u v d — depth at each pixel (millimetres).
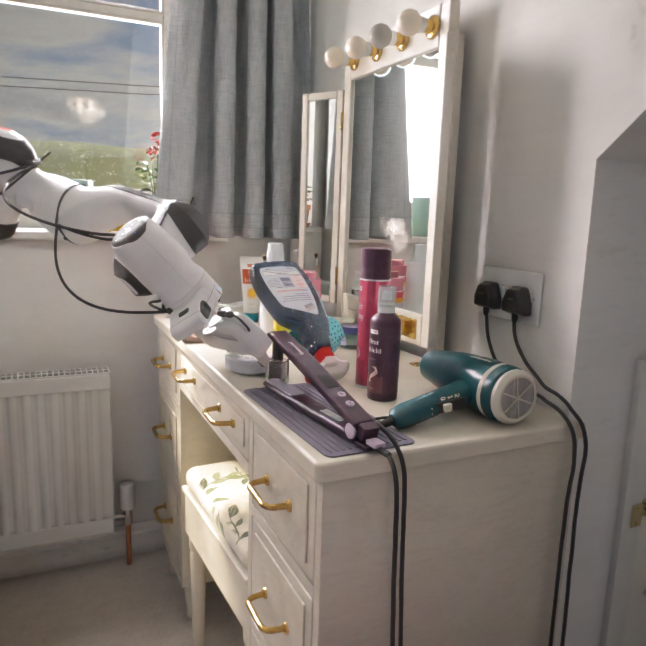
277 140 1637
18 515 1622
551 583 932
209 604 1643
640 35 801
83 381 1633
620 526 1027
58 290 1662
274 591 889
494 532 860
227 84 1565
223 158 1597
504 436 826
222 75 1561
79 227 1142
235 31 1559
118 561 1826
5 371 1640
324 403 925
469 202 1132
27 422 1591
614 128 844
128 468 1830
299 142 1760
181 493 1485
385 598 795
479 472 827
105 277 1708
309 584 776
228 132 1588
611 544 1042
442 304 1172
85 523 1701
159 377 1677
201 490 1296
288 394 914
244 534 1110
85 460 1672
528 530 889
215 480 1325
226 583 1171
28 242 1610
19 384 1566
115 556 1844
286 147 1638
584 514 998
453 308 1190
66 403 1625
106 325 1731
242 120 1699
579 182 903
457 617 858
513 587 897
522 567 897
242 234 1750
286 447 794
